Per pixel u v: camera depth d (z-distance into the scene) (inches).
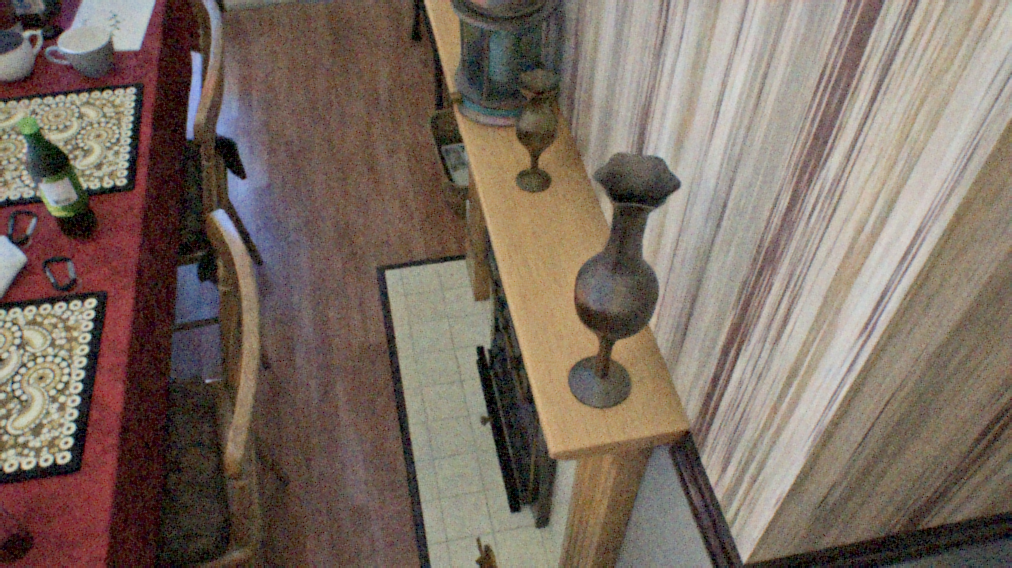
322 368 83.98
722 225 28.55
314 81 115.74
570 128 46.80
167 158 66.06
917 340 20.92
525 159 45.31
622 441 34.06
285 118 110.25
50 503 42.44
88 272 52.75
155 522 49.38
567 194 43.53
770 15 23.36
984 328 21.16
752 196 26.03
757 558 30.81
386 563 70.87
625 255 28.82
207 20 67.17
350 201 100.03
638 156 27.74
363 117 110.66
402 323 85.93
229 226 50.86
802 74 22.16
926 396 23.44
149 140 61.36
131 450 46.90
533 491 69.42
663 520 40.13
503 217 42.33
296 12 127.23
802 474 25.80
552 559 69.71
